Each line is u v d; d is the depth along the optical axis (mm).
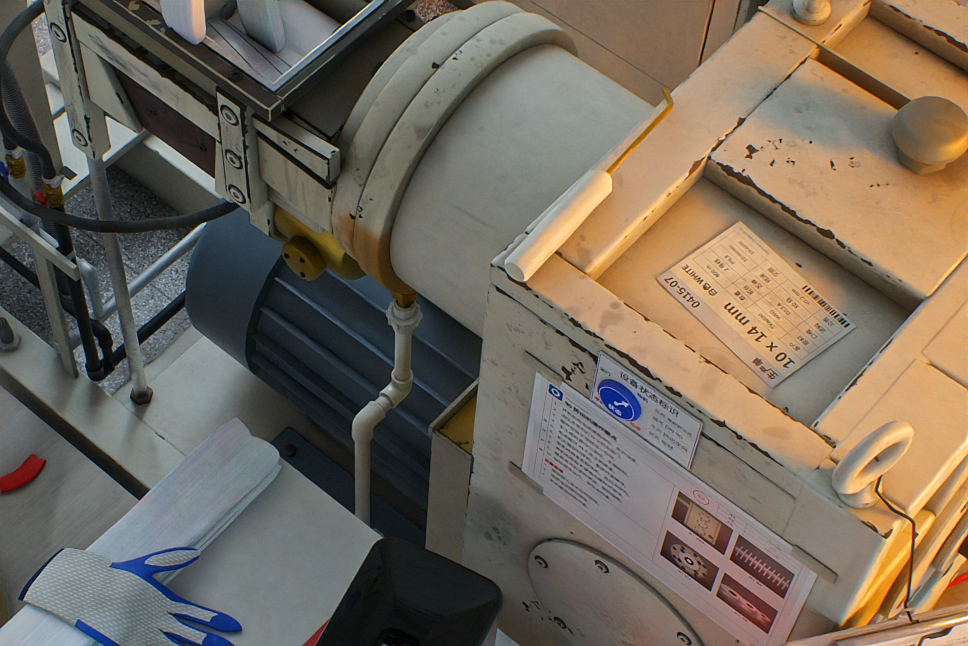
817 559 1596
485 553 2087
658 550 1786
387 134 1958
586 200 1652
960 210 1680
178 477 2126
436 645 1869
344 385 2586
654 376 1586
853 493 1513
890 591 1810
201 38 1995
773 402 1606
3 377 2960
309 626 2069
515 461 1877
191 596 2087
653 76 3200
